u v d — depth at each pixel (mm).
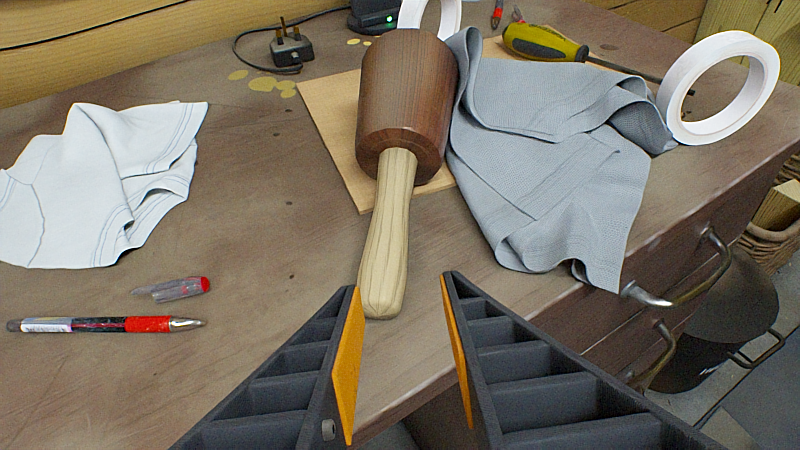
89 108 474
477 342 101
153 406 287
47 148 482
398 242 325
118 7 574
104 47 591
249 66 599
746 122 429
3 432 280
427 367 296
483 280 342
